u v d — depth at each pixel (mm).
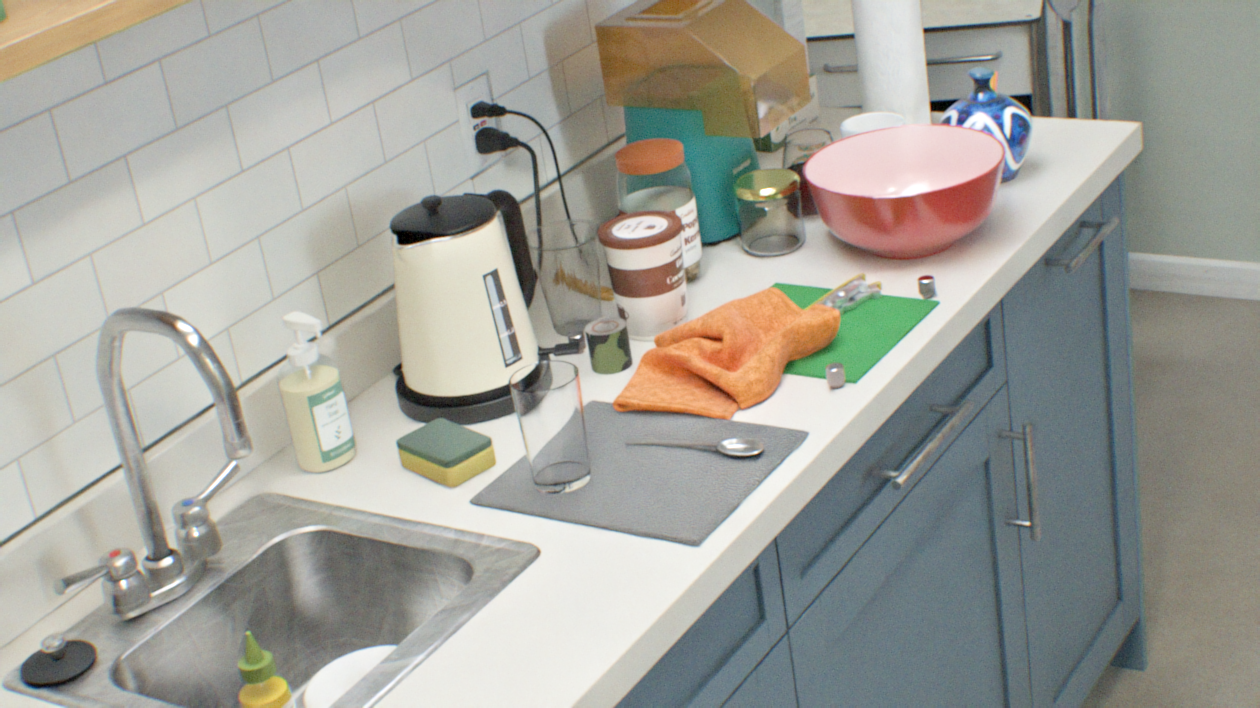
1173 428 3846
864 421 2124
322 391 2125
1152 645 3212
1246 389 3945
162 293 2080
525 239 2327
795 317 2290
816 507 2130
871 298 2359
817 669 2156
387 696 1750
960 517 2471
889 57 2754
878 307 2333
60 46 1675
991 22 3423
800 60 2540
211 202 2126
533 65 2591
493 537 1971
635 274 2309
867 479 2231
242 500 2131
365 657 2022
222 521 2085
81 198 1974
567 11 2643
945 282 2380
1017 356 2553
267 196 2198
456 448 2097
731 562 1908
